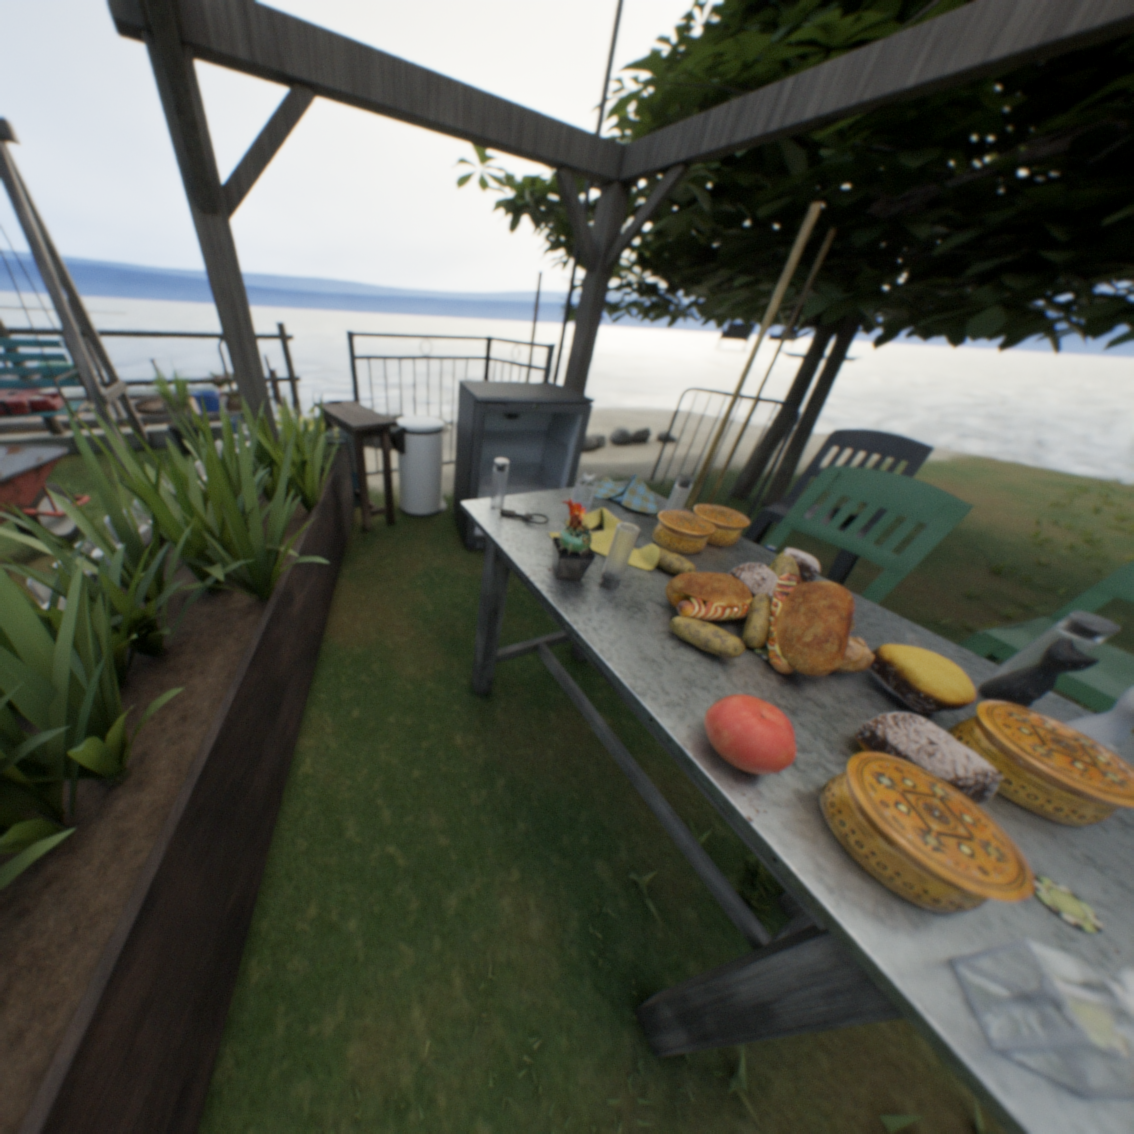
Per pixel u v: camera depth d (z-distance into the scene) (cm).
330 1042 67.4
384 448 205.7
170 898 54.5
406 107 127.9
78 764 56.6
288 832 94.1
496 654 121.8
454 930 80.5
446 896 85.2
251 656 84.4
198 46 101.5
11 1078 39.9
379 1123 60.9
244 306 132.4
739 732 39.5
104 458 306.8
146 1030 49.0
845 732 46.9
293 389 368.8
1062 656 46.7
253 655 85.1
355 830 95.2
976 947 30.6
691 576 62.9
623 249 185.6
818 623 50.8
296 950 76.9
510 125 145.2
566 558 67.8
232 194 119.6
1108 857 36.6
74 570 57.8
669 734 45.6
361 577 186.3
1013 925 31.9
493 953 77.9
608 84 193.3
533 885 87.6
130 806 61.9
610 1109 63.0
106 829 59.1
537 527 89.7
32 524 67.9
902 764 37.4
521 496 105.2
